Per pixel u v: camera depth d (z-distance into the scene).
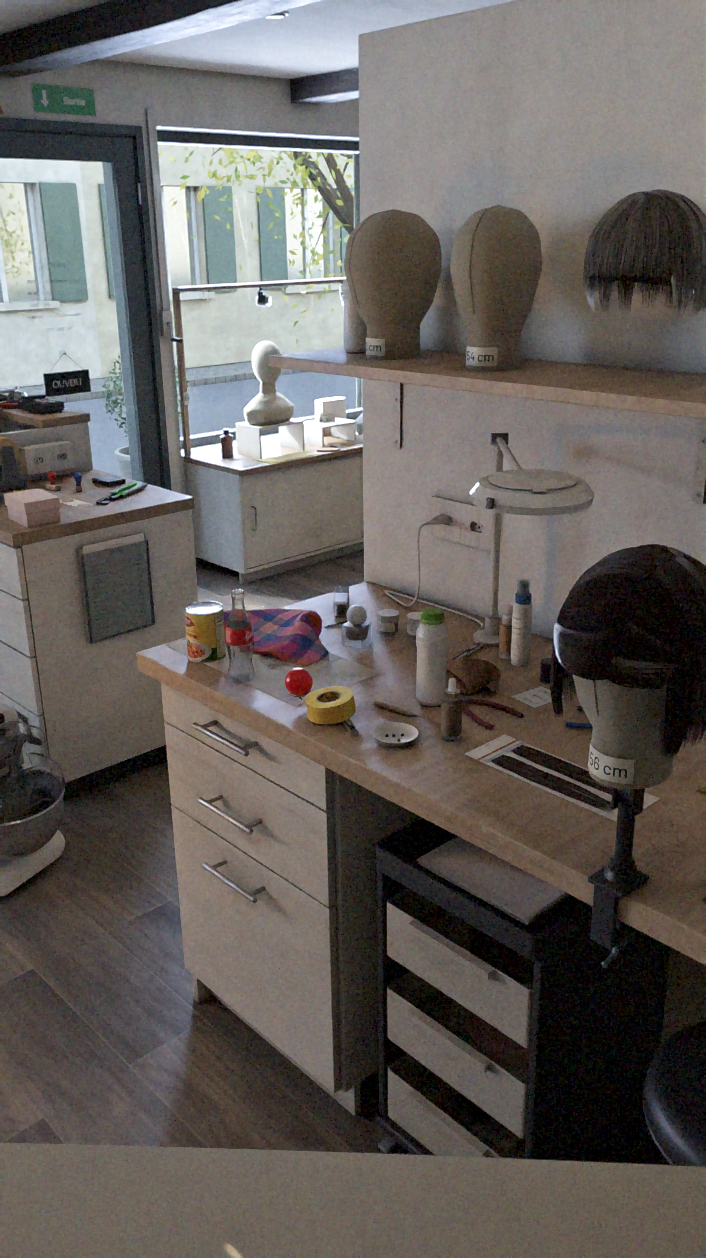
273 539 5.423
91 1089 2.221
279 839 1.977
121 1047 2.331
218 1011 2.431
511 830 1.460
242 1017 2.397
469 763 1.645
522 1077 1.856
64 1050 2.327
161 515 3.288
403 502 2.362
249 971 2.193
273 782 1.949
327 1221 0.760
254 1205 0.773
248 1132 2.107
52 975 2.562
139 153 4.904
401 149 2.115
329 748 1.702
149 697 3.431
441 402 2.203
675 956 2.111
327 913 1.918
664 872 1.360
